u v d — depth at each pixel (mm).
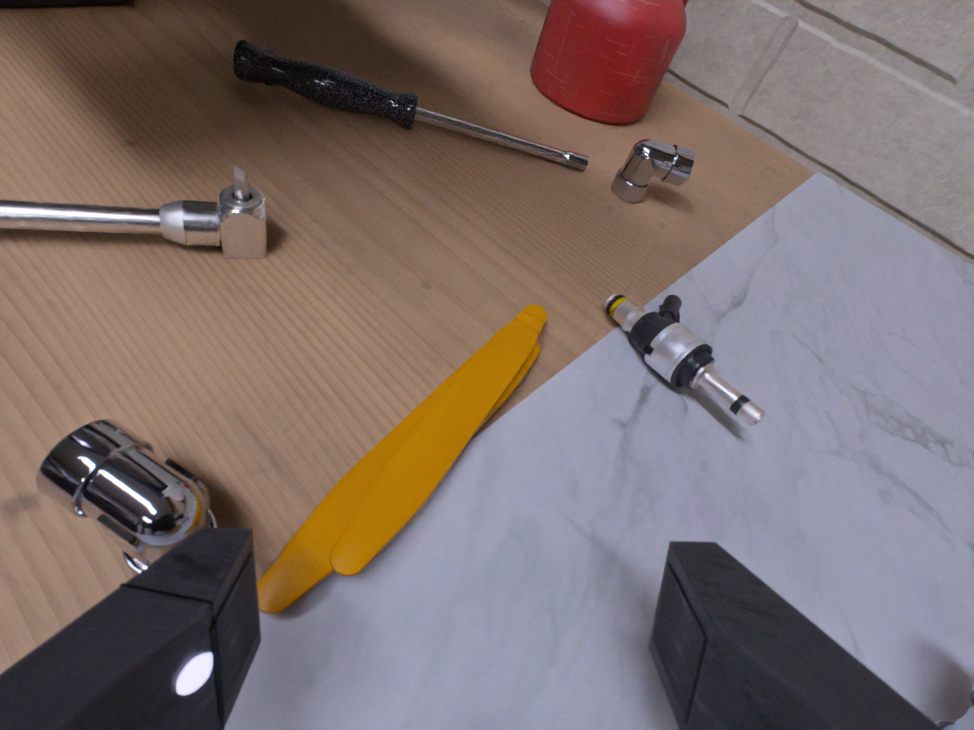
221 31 309
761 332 261
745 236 315
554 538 166
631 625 156
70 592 130
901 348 284
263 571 143
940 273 350
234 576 92
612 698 143
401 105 283
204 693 84
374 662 134
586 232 281
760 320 267
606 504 179
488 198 277
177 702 80
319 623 136
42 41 259
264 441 165
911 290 326
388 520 147
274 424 169
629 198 309
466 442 170
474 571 154
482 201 274
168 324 181
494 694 136
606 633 153
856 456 225
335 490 154
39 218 180
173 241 204
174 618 80
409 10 399
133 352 172
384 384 189
